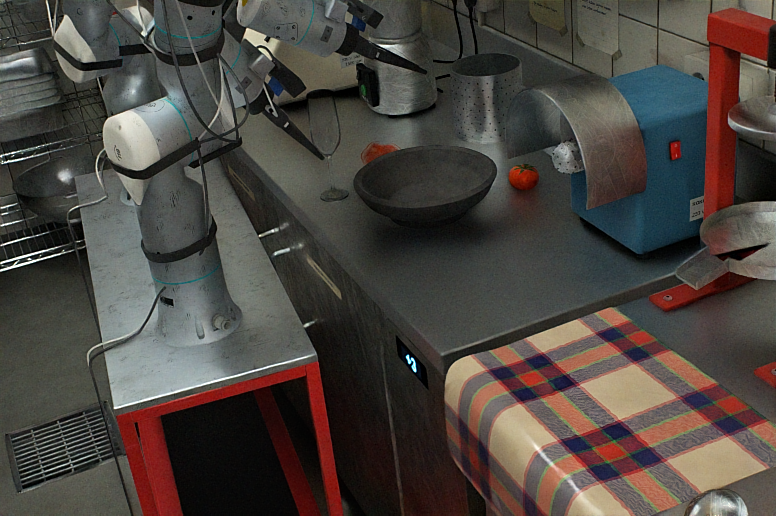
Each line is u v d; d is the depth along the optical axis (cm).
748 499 129.1
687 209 179.3
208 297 190.6
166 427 251.8
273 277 210.8
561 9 236.8
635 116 170.8
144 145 173.7
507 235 193.8
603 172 166.2
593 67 231.9
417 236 197.2
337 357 225.7
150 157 174.7
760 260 151.6
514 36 259.8
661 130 170.2
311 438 294.7
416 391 185.1
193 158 181.6
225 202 244.0
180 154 177.8
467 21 276.7
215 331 192.5
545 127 188.9
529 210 201.5
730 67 152.7
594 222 189.1
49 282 391.5
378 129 245.1
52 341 354.8
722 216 162.9
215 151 183.7
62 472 294.5
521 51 255.2
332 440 251.8
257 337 192.1
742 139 194.1
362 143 238.9
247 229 230.7
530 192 208.1
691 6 196.6
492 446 148.8
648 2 207.9
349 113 256.0
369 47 212.7
